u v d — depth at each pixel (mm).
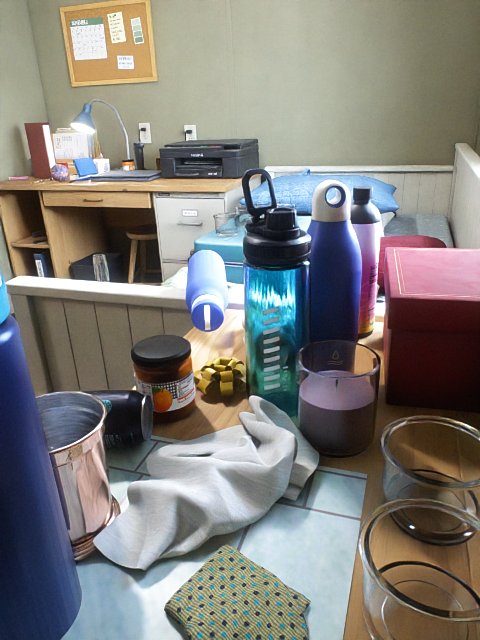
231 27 2559
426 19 2282
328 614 334
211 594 341
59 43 2886
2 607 290
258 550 384
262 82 2614
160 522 388
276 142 2710
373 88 2460
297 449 460
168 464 455
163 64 2742
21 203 2898
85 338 1043
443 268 582
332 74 2494
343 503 425
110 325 1008
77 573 348
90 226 3069
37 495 286
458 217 2106
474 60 2284
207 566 362
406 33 2328
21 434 269
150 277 3312
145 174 2544
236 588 345
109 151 3051
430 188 2515
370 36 2378
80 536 381
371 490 439
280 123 2665
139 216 3103
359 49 2414
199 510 390
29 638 306
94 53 2833
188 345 542
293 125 2648
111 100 2919
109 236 3290
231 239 1595
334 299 546
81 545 382
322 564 370
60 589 315
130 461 488
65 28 2824
